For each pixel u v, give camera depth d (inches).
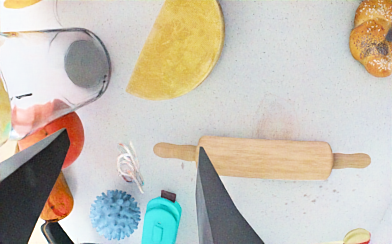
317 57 9.04
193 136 10.57
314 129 9.73
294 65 9.25
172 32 8.43
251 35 9.22
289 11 8.80
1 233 2.23
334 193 10.32
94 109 11.03
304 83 9.35
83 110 11.16
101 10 9.82
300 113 9.66
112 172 11.81
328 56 8.97
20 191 2.68
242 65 9.54
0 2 10.56
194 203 11.49
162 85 9.04
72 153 9.40
